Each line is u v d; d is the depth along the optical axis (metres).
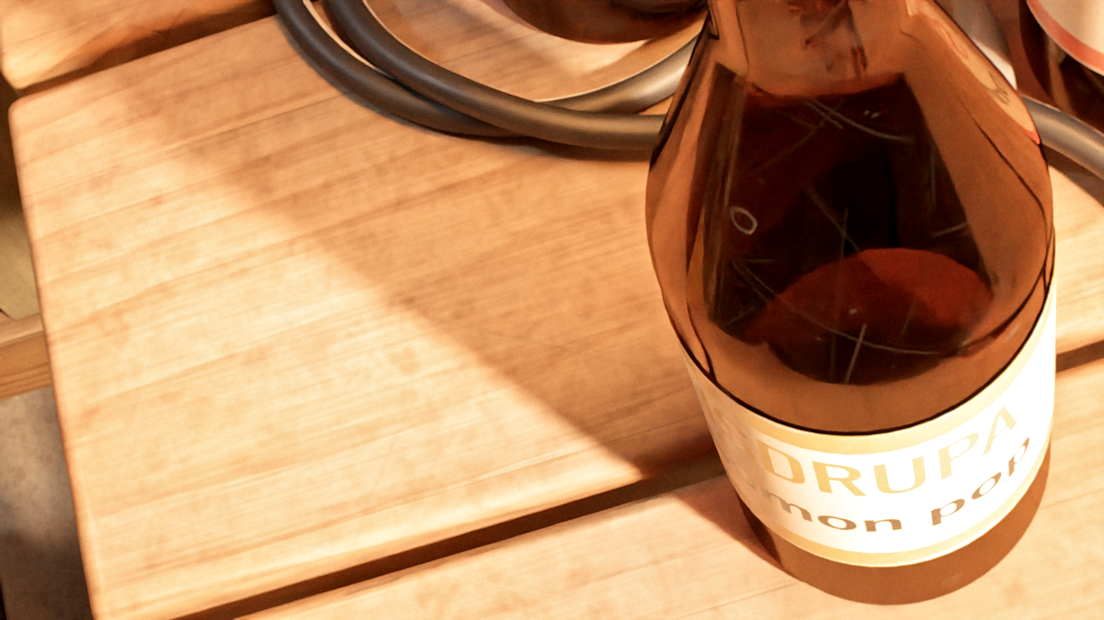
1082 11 0.431
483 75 0.508
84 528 0.486
